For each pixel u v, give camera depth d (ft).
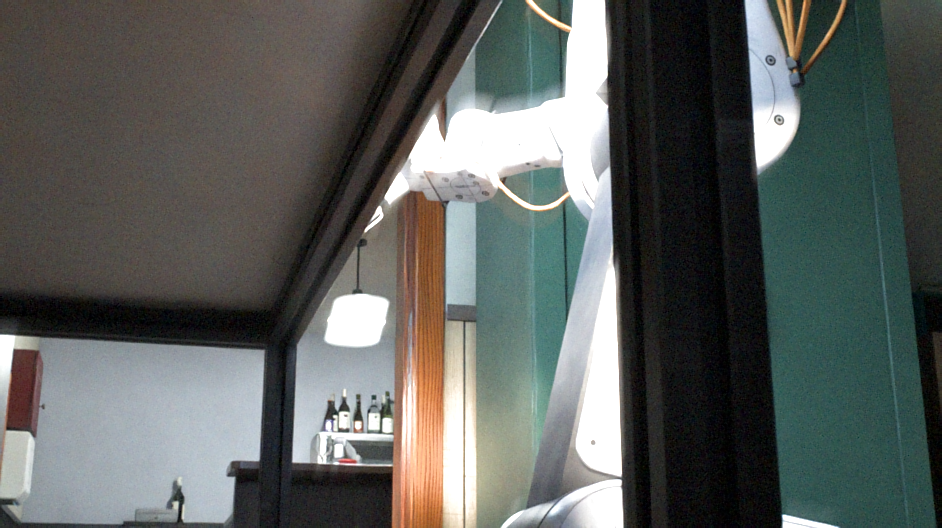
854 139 9.581
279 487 5.260
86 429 25.236
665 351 1.292
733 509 1.281
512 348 8.857
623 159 1.439
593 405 3.355
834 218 9.328
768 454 1.290
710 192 1.391
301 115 3.366
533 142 5.001
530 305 8.512
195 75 3.126
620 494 3.163
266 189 3.918
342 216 3.775
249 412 26.218
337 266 4.279
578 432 3.349
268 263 4.687
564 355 3.677
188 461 25.601
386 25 2.875
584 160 4.033
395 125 3.181
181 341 5.380
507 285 9.100
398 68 2.864
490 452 9.214
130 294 5.102
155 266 4.721
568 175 4.073
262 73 3.116
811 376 8.898
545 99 8.914
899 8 11.990
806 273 9.127
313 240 4.134
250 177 3.816
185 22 2.858
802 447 8.720
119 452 25.284
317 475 18.630
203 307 5.304
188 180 3.839
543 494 3.427
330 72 3.112
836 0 9.882
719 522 1.286
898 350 9.125
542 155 5.015
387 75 3.019
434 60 2.825
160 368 25.975
